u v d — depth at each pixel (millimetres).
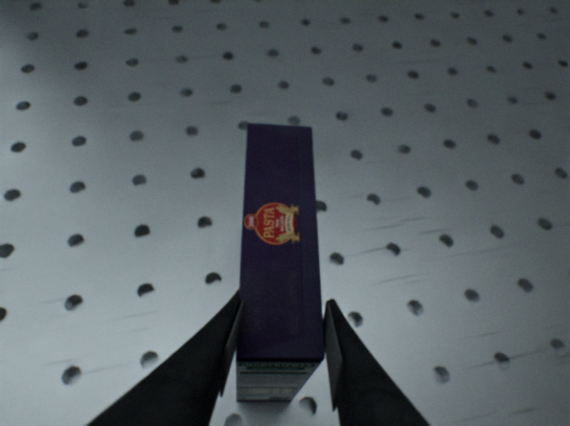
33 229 332
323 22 509
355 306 325
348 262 344
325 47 485
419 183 395
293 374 203
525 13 566
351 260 346
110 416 97
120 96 414
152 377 115
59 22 462
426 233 367
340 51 484
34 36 454
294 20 505
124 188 360
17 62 424
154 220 347
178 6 497
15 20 456
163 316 307
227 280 326
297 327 181
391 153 411
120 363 287
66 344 290
